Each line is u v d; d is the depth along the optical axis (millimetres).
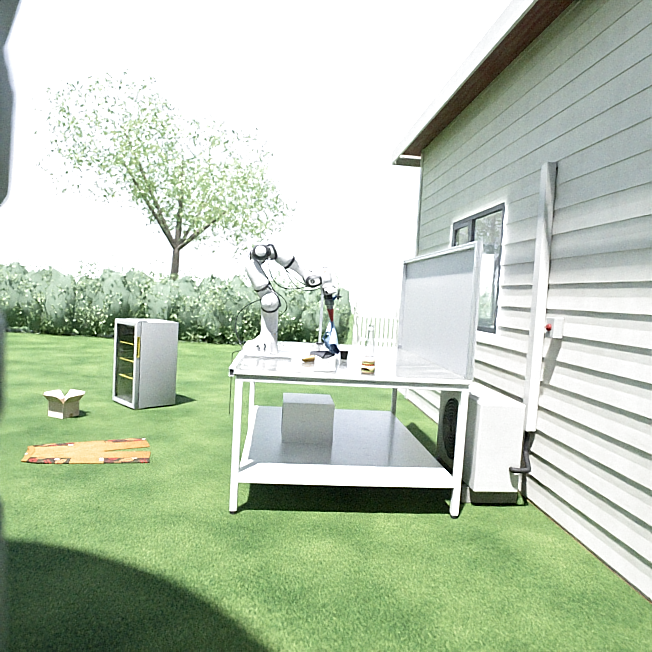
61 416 4500
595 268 2688
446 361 3314
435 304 3617
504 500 3182
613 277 2525
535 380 3183
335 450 3325
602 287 2619
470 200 4584
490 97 4233
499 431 3057
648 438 2218
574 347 2846
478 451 3054
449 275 3348
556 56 3175
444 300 3423
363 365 2876
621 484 2377
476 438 3078
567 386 2885
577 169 2894
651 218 2276
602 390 2569
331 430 3453
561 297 3009
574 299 2870
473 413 3150
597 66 2731
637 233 2367
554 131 3168
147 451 3757
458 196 4927
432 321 3666
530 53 3535
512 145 3776
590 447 2637
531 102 3493
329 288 3452
